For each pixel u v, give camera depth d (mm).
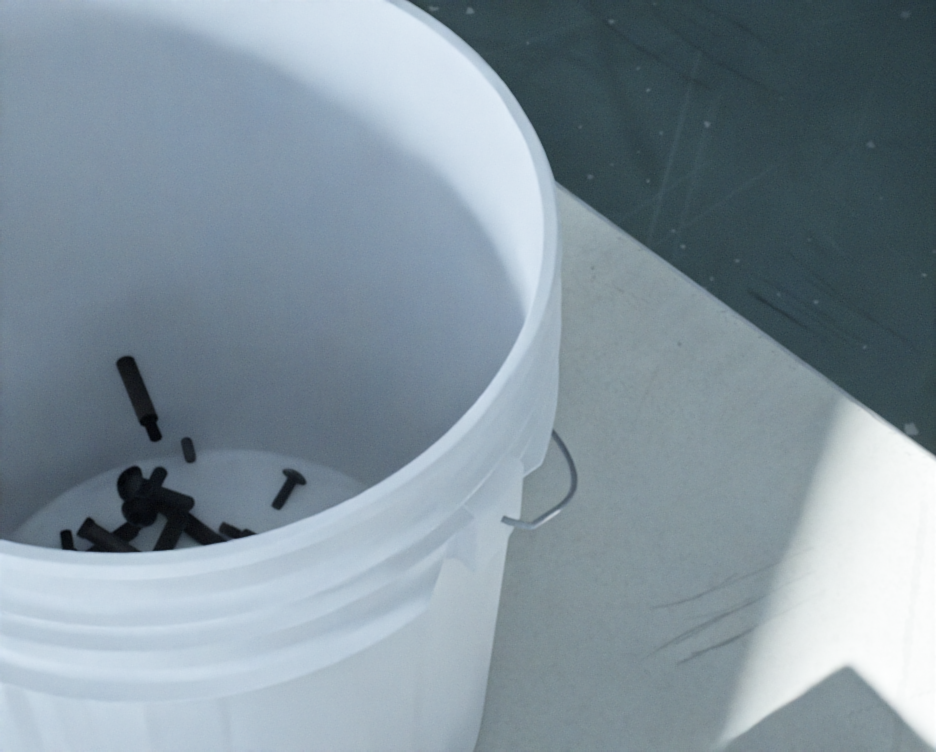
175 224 1062
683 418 1232
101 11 952
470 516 831
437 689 958
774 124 2337
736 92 2363
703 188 2284
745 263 2227
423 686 940
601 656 1144
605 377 1248
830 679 1139
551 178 865
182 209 1054
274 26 957
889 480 1211
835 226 2258
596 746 1114
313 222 1048
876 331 2180
